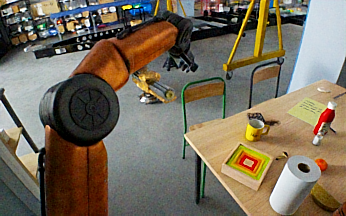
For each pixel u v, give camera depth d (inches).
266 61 147.07
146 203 60.93
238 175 31.84
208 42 198.74
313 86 56.26
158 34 14.11
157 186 65.78
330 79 61.28
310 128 41.40
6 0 250.65
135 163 74.91
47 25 309.55
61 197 9.03
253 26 173.36
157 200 61.51
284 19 185.25
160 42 14.46
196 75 135.50
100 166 10.44
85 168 9.78
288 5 429.58
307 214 26.31
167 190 64.21
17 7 264.41
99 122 10.02
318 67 64.09
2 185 46.08
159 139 84.92
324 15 55.62
